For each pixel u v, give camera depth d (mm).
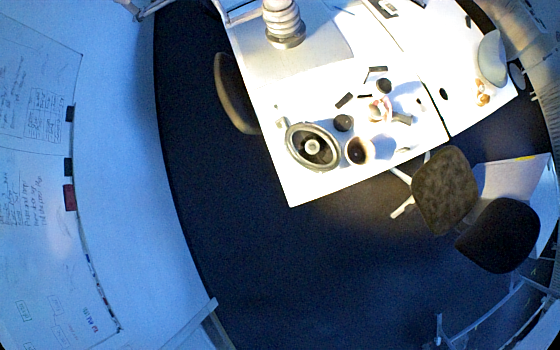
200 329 1324
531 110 938
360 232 1372
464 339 838
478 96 600
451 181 833
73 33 781
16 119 380
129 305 773
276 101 849
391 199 1345
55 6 509
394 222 1320
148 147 1573
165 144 1821
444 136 673
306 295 1398
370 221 1364
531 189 412
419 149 699
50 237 487
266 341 1407
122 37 1420
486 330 780
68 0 624
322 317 1342
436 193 850
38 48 470
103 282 697
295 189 796
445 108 673
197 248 1639
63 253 528
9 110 325
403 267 1253
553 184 316
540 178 372
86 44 942
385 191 1362
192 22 1964
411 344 1081
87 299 529
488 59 520
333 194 1447
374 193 1380
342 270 1365
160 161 1685
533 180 423
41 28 451
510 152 1051
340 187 759
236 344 1460
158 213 1426
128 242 1022
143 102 1649
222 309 1532
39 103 545
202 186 1681
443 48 684
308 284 1407
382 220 1344
